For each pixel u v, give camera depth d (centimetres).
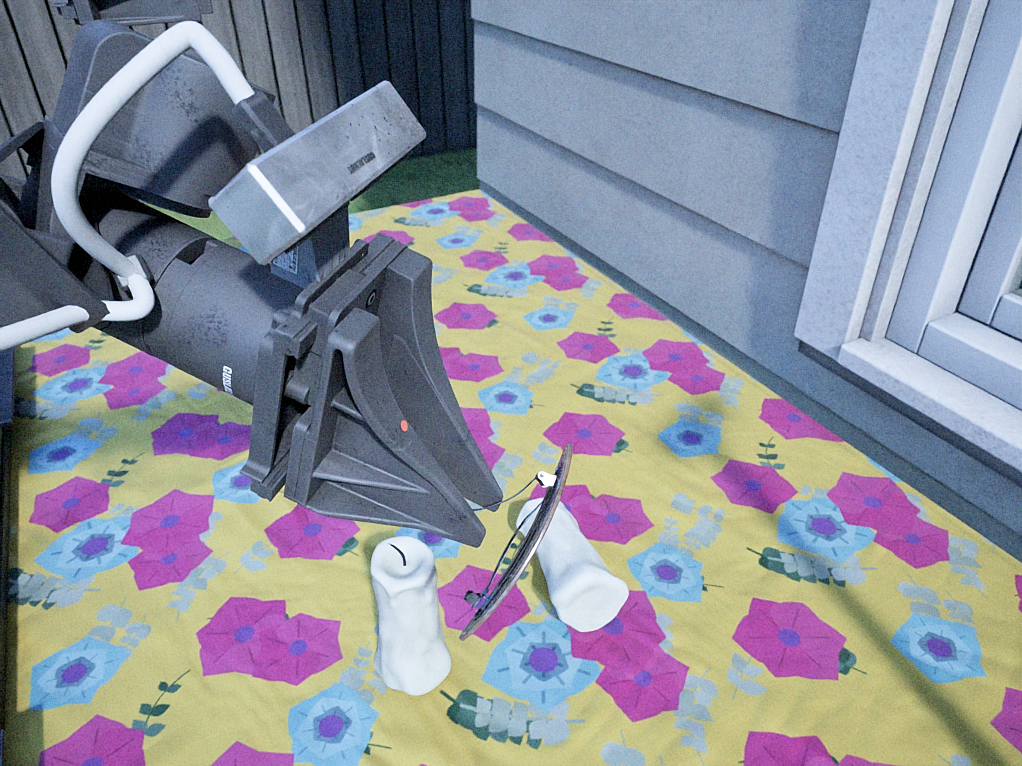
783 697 54.5
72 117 27.4
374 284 29.2
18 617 61.2
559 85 120.3
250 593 63.0
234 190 22.3
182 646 58.7
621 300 104.8
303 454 30.2
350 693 55.2
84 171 27.3
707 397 85.4
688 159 98.1
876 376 78.0
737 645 58.2
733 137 90.3
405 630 51.7
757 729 52.5
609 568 64.7
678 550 66.3
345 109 25.7
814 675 55.9
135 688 55.8
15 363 93.3
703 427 80.8
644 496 72.1
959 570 64.1
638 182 108.5
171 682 56.1
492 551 66.5
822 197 81.1
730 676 56.0
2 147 26.6
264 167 22.0
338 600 62.3
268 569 65.1
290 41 378.4
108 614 61.4
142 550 67.2
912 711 53.5
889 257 76.3
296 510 71.1
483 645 58.5
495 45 135.2
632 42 101.4
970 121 67.5
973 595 61.8
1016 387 70.4
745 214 91.6
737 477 74.2
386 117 27.4
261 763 50.9
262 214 22.5
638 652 57.8
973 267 75.2
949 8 64.0
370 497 33.4
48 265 25.8
